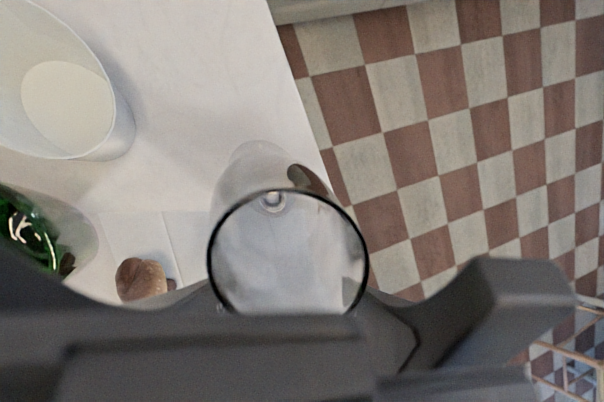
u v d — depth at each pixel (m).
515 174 1.450
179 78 0.256
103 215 0.264
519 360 1.923
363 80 1.062
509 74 1.274
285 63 0.282
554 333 1.980
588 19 1.341
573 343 2.105
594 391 2.443
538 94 1.361
